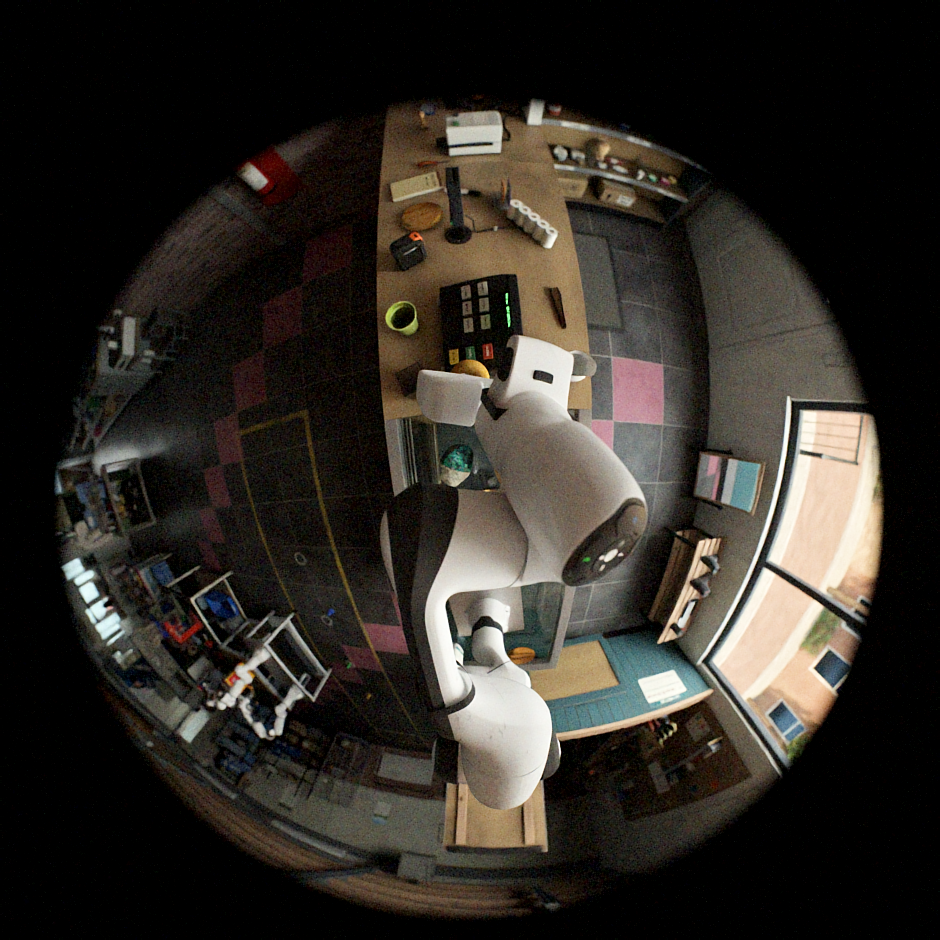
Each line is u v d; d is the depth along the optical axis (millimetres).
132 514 1778
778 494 824
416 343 610
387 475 1728
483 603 849
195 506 1996
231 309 1228
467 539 163
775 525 859
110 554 2077
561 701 1448
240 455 1733
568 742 2982
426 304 565
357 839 1771
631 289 1125
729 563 1245
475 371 324
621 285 1126
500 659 611
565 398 195
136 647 1853
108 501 1256
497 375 190
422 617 160
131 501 1603
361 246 1112
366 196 847
